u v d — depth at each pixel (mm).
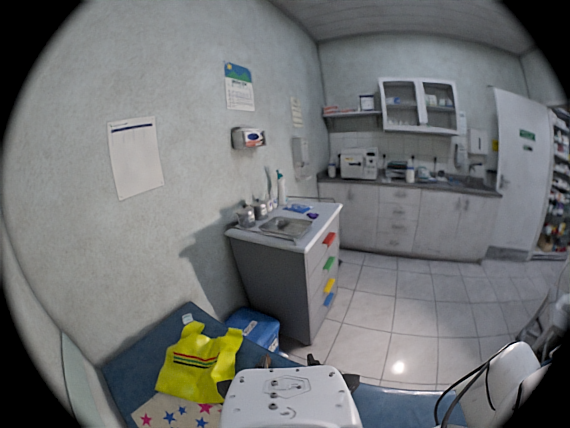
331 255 1092
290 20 1204
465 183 1485
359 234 2034
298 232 815
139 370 318
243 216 898
